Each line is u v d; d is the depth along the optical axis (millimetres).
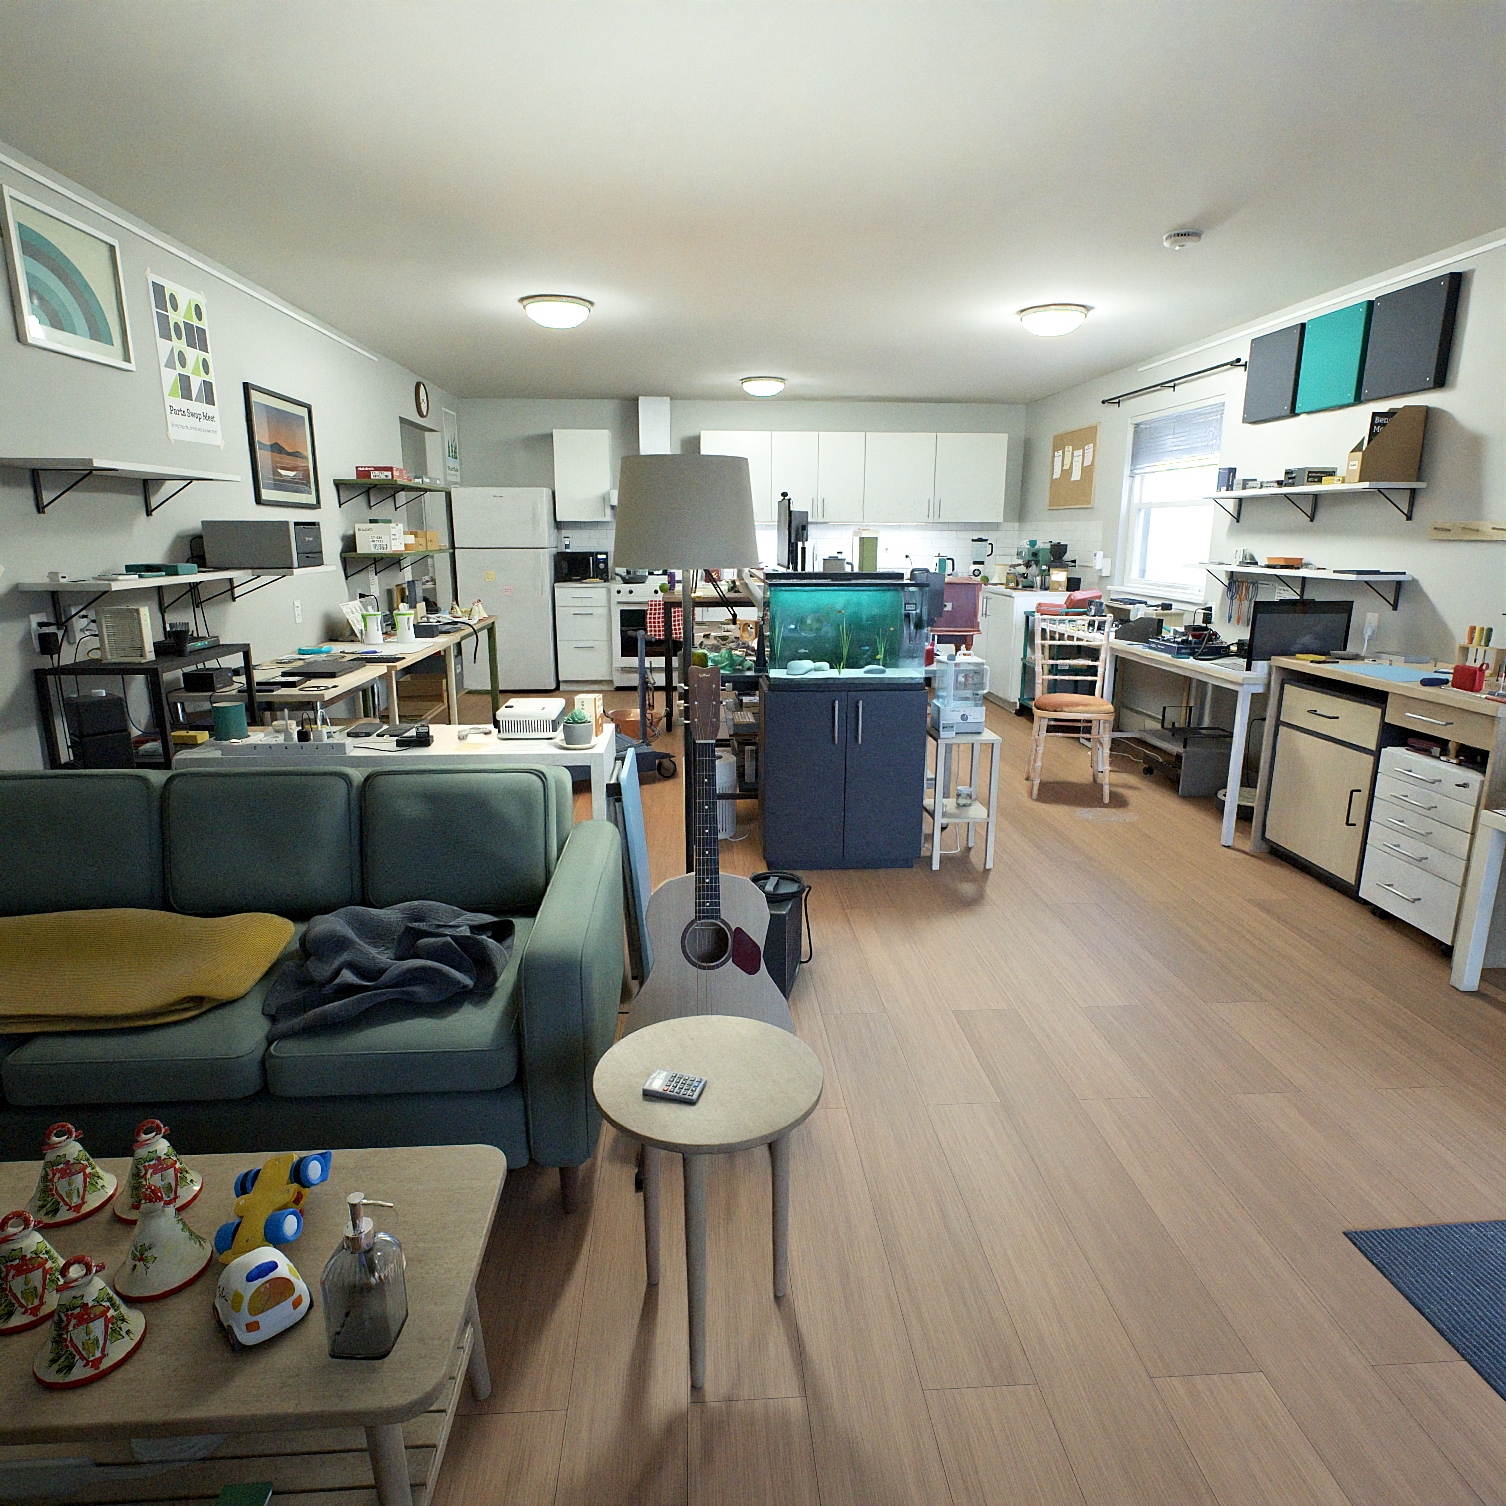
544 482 8262
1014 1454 1428
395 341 5638
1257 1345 1620
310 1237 1284
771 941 2715
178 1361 1093
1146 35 2125
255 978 1945
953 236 3588
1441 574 3766
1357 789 3470
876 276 4159
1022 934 3262
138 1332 1116
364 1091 1756
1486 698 2930
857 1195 1982
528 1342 1622
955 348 5810
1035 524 8184
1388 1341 1629
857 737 3693
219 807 2235
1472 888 2817
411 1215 1326
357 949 1913
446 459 7654
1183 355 5682
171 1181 1333
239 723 2628
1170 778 5314
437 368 6589
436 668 6420
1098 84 2360
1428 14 2036
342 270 4085
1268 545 4890
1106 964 3038
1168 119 2560
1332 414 4392
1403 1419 1486
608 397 8025
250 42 2166
